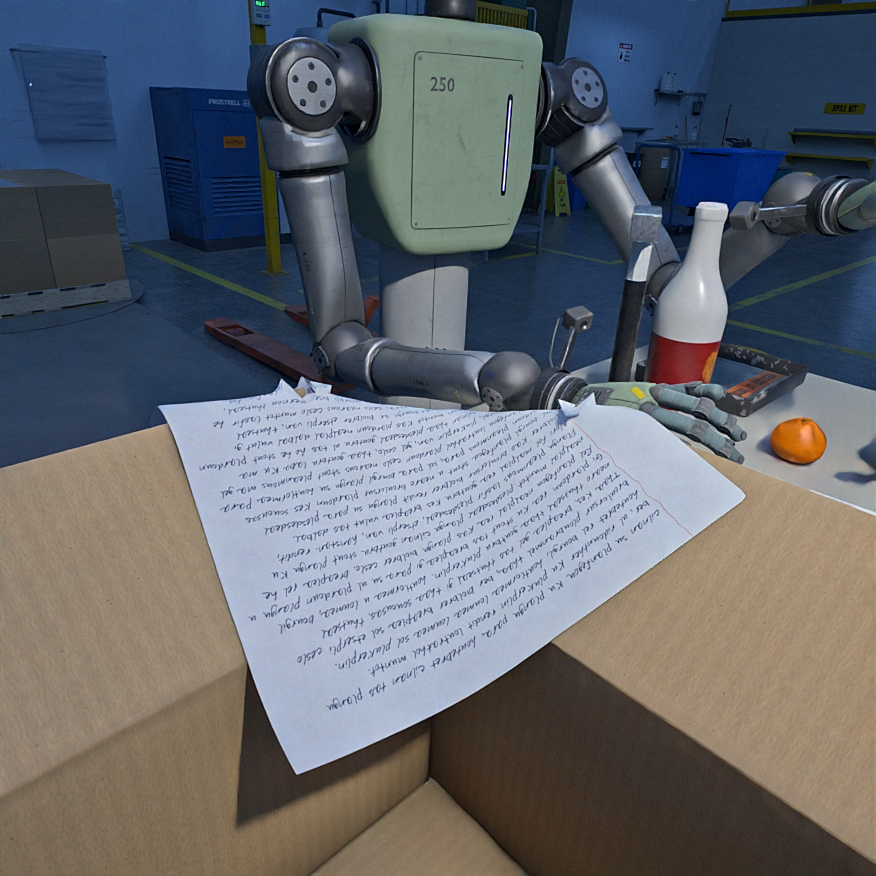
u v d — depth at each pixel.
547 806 0.321
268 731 0.285
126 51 5.634
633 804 0.277
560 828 0.319
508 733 0.328
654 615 0.276
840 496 0.736
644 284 0.704
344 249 0.911
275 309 4.387
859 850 0.209
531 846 0.341
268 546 0.294
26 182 3.774
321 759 0.250
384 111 0.870
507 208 1.011
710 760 0.241
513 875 0.349
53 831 0.227
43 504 0.265
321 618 0.285
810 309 4.967
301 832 0.329
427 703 0.283
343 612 0.292
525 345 3.922
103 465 0.284
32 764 0.217
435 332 1.085
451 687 0.287
